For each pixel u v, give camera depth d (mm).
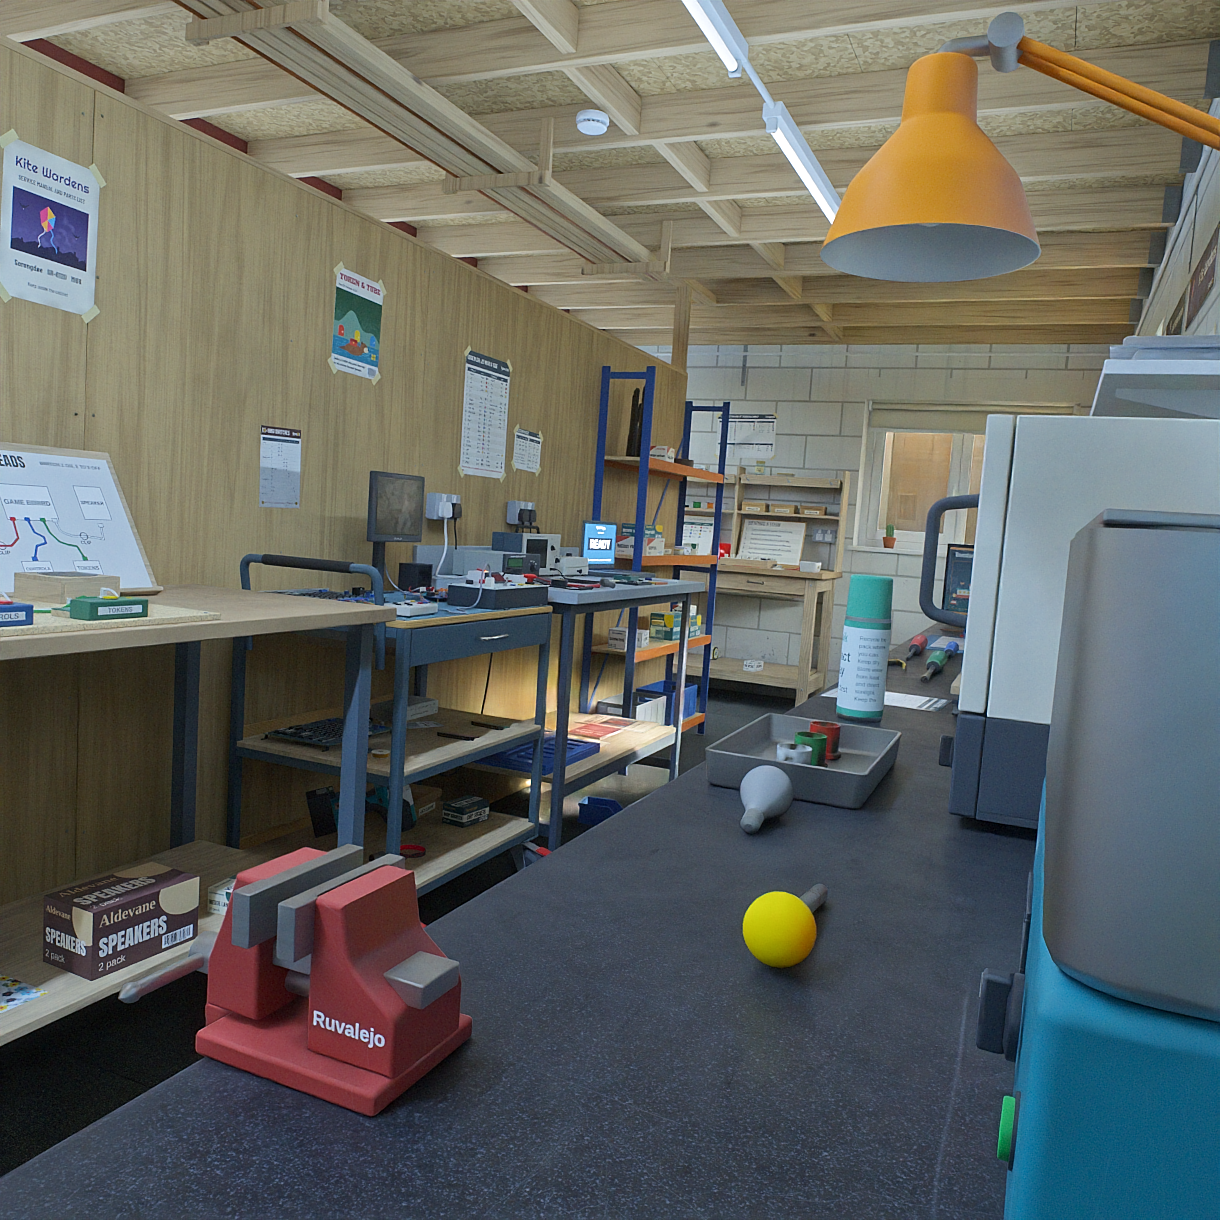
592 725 3982
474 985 435
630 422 4555
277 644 2699
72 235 2025
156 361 2247
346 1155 314
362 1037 345
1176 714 206
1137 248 4322
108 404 2145
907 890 592
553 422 4028
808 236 4303
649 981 450
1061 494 687
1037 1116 222
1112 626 215
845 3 2489
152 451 2262
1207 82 2686
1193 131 546
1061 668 346
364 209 4502
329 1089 340
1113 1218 215
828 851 656
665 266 4526
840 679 1151
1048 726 698
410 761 2447
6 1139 1682
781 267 4901
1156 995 210
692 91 3263
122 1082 1873
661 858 619
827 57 2967
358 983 345
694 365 7040
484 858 2746
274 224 2533
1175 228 3632
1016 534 700
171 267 2258
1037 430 691
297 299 2636
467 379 3420
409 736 2716
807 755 802
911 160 554
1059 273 4981
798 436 6776
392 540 2914
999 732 711
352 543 2947
